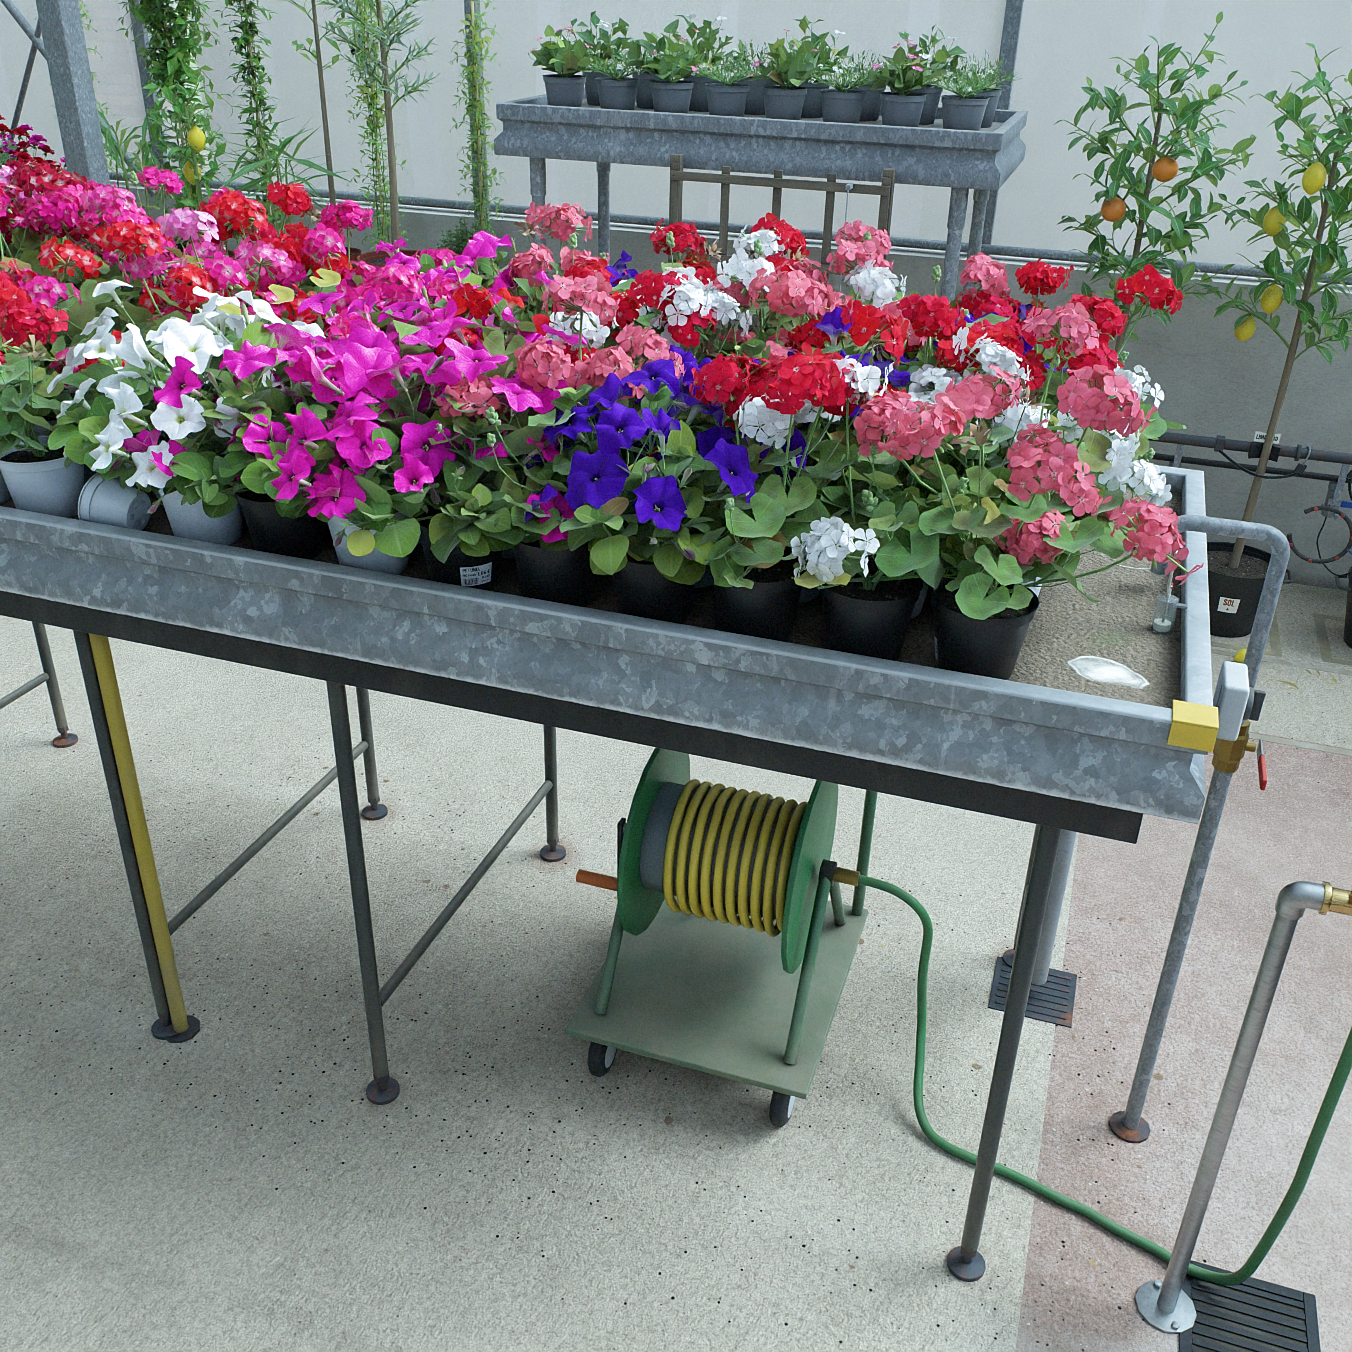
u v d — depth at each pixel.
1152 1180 2.222
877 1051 2.471
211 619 1.872
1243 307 3.718
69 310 2.174
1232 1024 2.555
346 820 2.057
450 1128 2.287
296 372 1.738
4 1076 2.370
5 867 2.904
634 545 1.637
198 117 4.207
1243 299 4.070
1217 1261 2.085
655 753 2.287
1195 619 1.704
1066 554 1.580
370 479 1.671
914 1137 2.292
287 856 2.961
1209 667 1.588
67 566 1.942
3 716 3.469
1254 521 4.357
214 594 1.871
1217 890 2.926
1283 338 3.712
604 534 1.578
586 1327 1.961
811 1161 2.241
